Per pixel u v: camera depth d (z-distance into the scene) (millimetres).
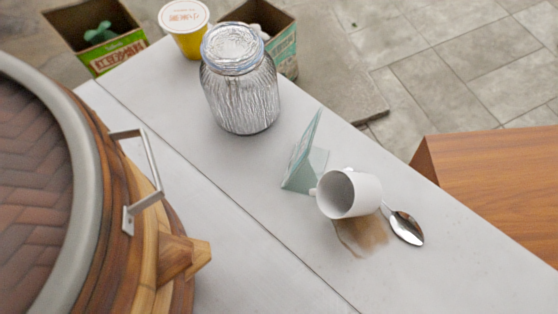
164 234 462
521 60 2000
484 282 643
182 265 446
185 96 792
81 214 320
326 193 641
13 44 1780
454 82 1888
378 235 669
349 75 1801
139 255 392
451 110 1795
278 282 615
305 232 662
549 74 1963
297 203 688
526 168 970
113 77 802
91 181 335
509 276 651
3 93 395
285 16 1517
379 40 2001
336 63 1834
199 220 657
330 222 675
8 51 1757
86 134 359
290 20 1513
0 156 355
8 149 360
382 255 652
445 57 1972
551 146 1011
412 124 1736
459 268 651
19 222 328
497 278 648
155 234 447
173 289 493
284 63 1597
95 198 329
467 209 709
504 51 2026
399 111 1769
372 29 2040
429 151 974
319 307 600
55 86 384
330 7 2042
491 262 661
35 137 371
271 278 617
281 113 789
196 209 667
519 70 1962
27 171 351
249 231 654
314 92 1732
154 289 428
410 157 1643
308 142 590
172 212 597
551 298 639
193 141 738
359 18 2075
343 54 1868
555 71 1976
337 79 1783
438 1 2200
